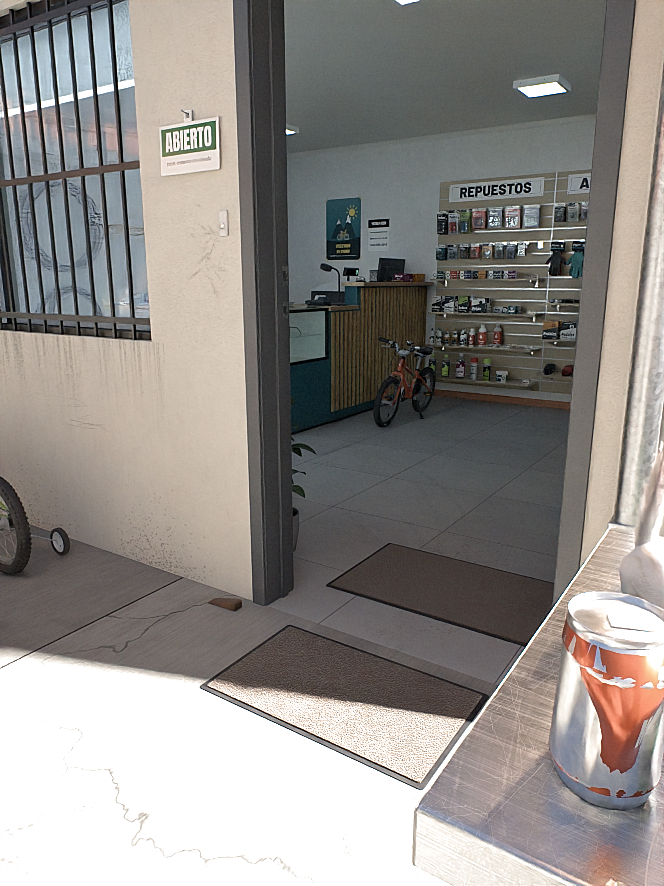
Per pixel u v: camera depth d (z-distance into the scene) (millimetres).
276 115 1989
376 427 5110
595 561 662
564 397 5815
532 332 5837
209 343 2209
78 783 1496
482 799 359
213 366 2220
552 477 3813
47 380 2772
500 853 329
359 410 5571
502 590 2412
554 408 5862
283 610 2279
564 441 4669
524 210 5553
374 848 1324
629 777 341
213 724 1694
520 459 4196
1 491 2425
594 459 1582
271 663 1953
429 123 5524
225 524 2345
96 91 2287
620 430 1535
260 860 1297
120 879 1256
